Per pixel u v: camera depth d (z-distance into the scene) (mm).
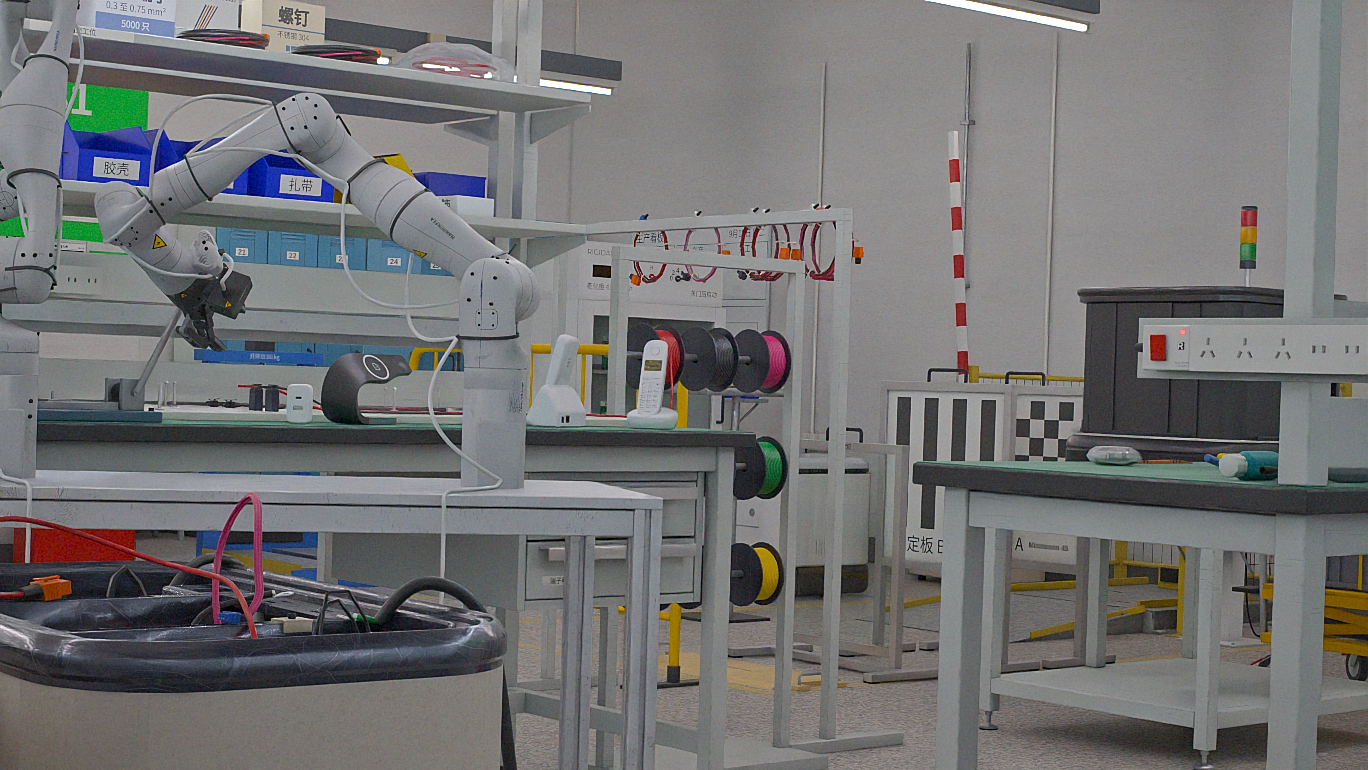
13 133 2965
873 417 11107
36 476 3008
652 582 2986
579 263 10275
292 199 4165
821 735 5304
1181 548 8077
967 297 10618
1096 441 5665
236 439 3533
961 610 2777
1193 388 5466
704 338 4942
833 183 11375
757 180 11843
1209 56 9524
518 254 4807
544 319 10481
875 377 11102
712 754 4239
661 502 2988
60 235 3018
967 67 10596
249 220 4502
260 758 1536
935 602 8594
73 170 3917
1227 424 5392
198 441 3491
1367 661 6794
